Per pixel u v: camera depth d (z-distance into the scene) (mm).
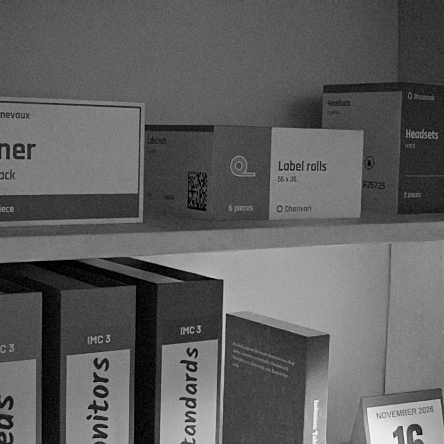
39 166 895
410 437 1241
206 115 1262
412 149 1166
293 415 1088
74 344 852
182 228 914
